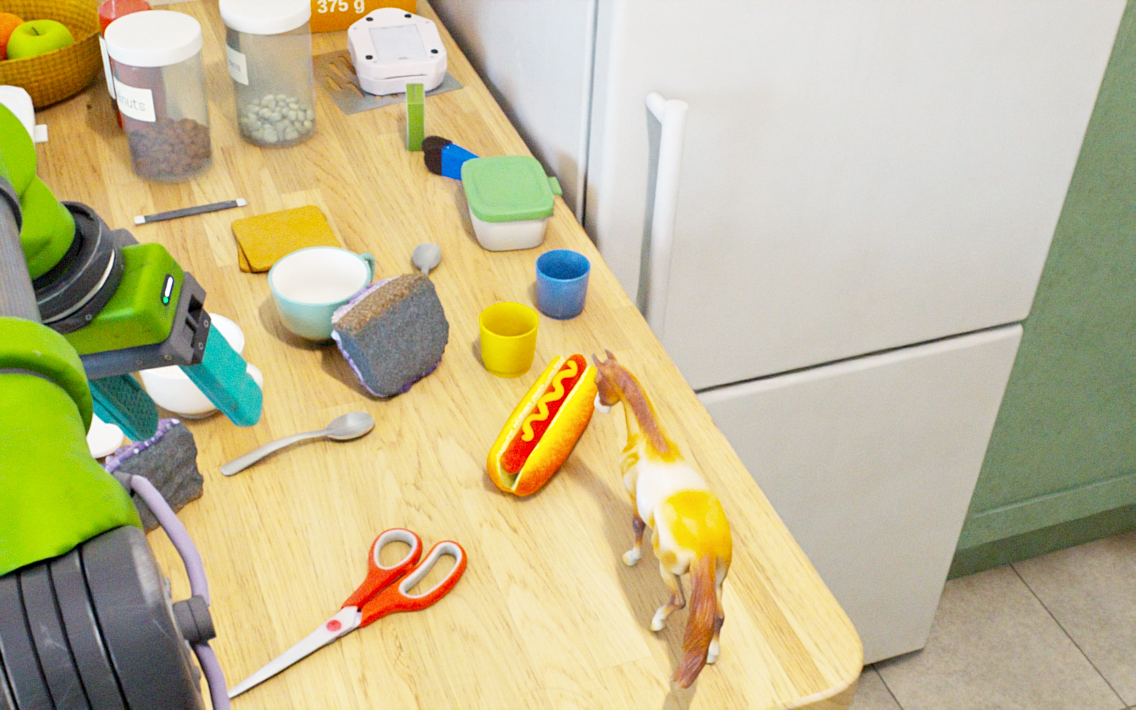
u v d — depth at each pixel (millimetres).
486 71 1696
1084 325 1947
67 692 422
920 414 1797
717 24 1326
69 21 1691
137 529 460
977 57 1464
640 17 1291
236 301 1319
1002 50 1470
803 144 1453
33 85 1524
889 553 1964
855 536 1910
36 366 506
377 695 976
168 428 1062
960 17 1423
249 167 1503
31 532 447
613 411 1218
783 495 1800
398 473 1148
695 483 972
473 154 1487
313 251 1281
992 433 2012
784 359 1643
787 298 1583
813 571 1082
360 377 1203
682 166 1415
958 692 2148
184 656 443
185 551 475
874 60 1418
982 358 1771
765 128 1422
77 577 436
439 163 1495
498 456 1108
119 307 719
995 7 1431
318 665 994
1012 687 2159
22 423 484
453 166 1489
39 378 501
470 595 1050
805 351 1647
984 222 1620
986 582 2326
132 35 1396
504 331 1268
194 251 1379
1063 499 2183
